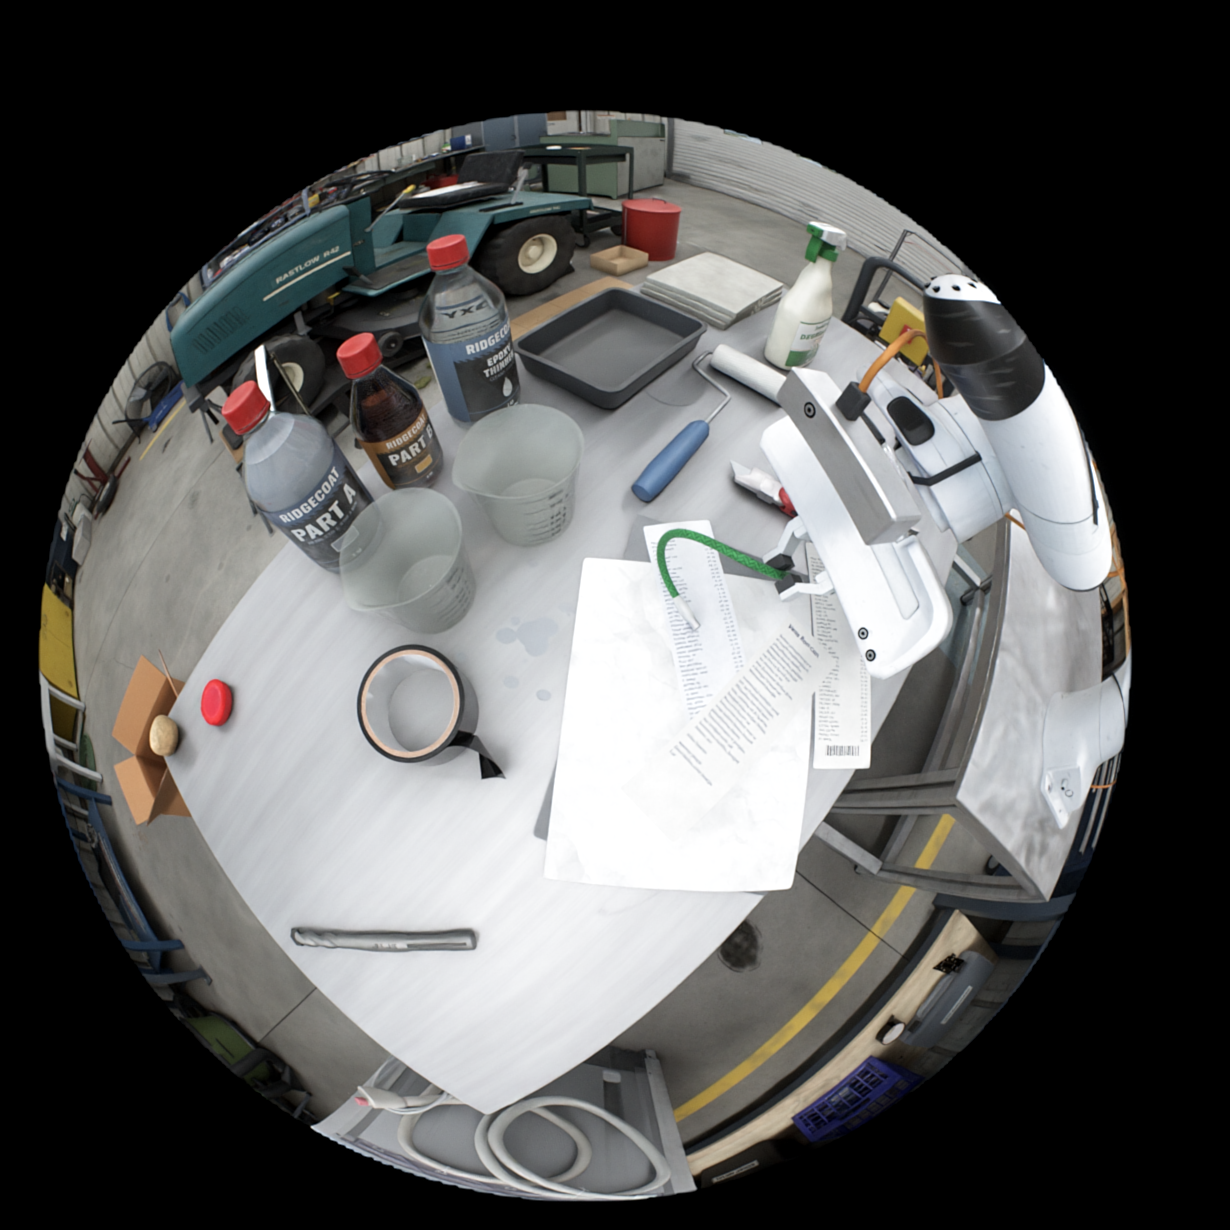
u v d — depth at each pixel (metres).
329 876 0.364
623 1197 0.173
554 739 0.397
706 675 0.404
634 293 0.499
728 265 0.552
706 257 0.558
